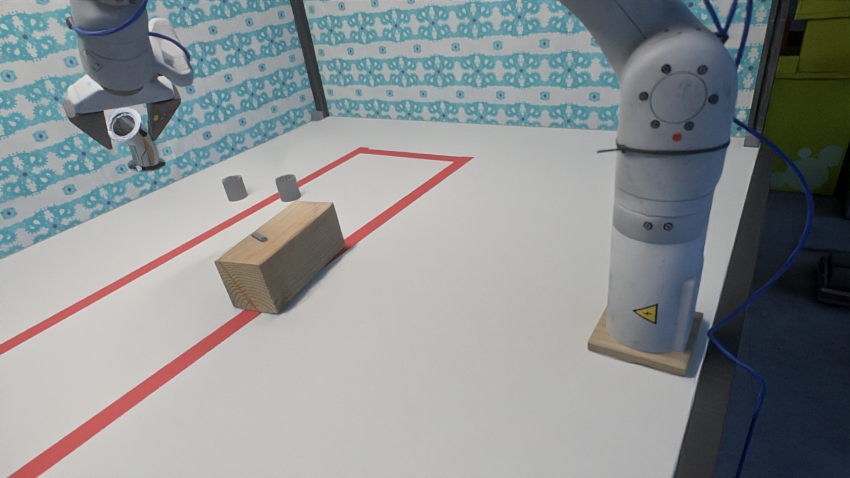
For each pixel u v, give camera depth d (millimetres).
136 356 715
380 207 1039
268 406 596
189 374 666
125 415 616
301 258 796
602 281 718
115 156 1223
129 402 634
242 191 1176
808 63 2055
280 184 1109
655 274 515
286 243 761
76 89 613
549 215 910
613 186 976
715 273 699
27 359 745
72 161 1149
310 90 1691
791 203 2224
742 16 993
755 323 1618
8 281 977
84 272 966
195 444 561
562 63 1228
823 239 1961
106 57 545
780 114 2192
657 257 505
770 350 1512
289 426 565
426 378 601
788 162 495
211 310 791
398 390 590
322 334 701
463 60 1368
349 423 557
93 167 1188
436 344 651
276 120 1599
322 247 845
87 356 731
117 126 752
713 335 602
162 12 1251
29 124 1070
